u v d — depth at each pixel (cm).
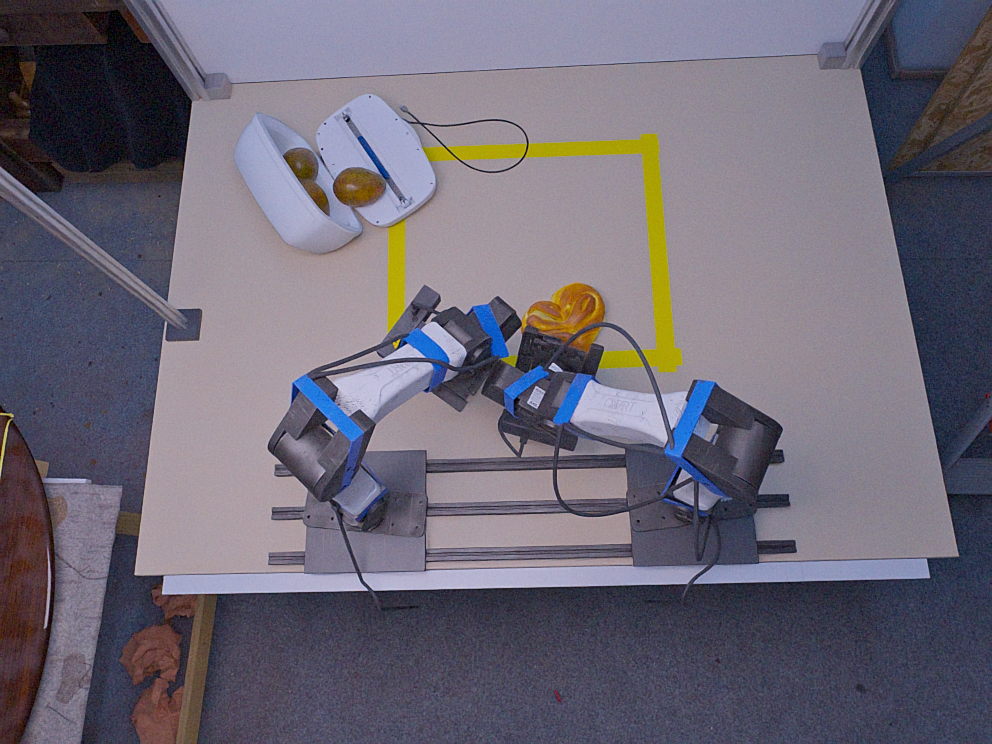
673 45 145.1
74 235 103.1
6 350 222.8
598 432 95.3
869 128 142.5
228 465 128.9
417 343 92.5
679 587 192.9
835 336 130.3
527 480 125.5
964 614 187.4
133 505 206.6
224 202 144.7
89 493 130.8
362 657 191.6
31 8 159.8
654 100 146.8
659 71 148.8
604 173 142.4
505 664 189.4
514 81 149.8
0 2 158.3
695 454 79.9
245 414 131.5
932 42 221.9
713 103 145.9
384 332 134.9
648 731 183.0
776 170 140.8
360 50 144.8
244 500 126.9
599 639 190.0
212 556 124.3
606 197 140.8
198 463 129.2
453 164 144.7
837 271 134.0
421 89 150.4
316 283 138.5
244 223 143.1
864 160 140.5
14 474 128.4
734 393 128.2
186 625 196.2
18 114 214.9
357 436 80.2
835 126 143.0
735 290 133.9
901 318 130.7
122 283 116.6
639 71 149.0
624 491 124.1
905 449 123.8
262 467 128.4
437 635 192.3
